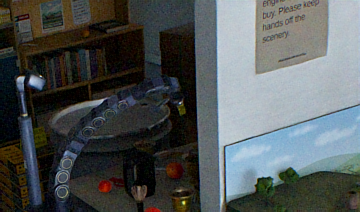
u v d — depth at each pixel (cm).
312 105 269.0
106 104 275.3
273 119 263.5
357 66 271.9
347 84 272.7
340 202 257.0
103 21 653.4
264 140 263.0
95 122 277.1
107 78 627.1
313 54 261.2
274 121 264.0
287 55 256.6
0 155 473.1
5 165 469.1
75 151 286.3
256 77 254.2
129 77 663.9
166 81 269.8
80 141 284.3
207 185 270.0
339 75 269.7
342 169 283.9
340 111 273.7
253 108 258.1
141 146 342.2
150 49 816.2
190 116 571.6
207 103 256.3
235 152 259.2
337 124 275.2
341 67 268.8
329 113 273.7
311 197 262.1
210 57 247.9
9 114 603.6
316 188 267.9
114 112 274.6
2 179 482.4
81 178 339.3
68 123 399.4
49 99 655.4
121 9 644.9
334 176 273.8
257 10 245.2
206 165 267.0
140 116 395.0
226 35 243.3
